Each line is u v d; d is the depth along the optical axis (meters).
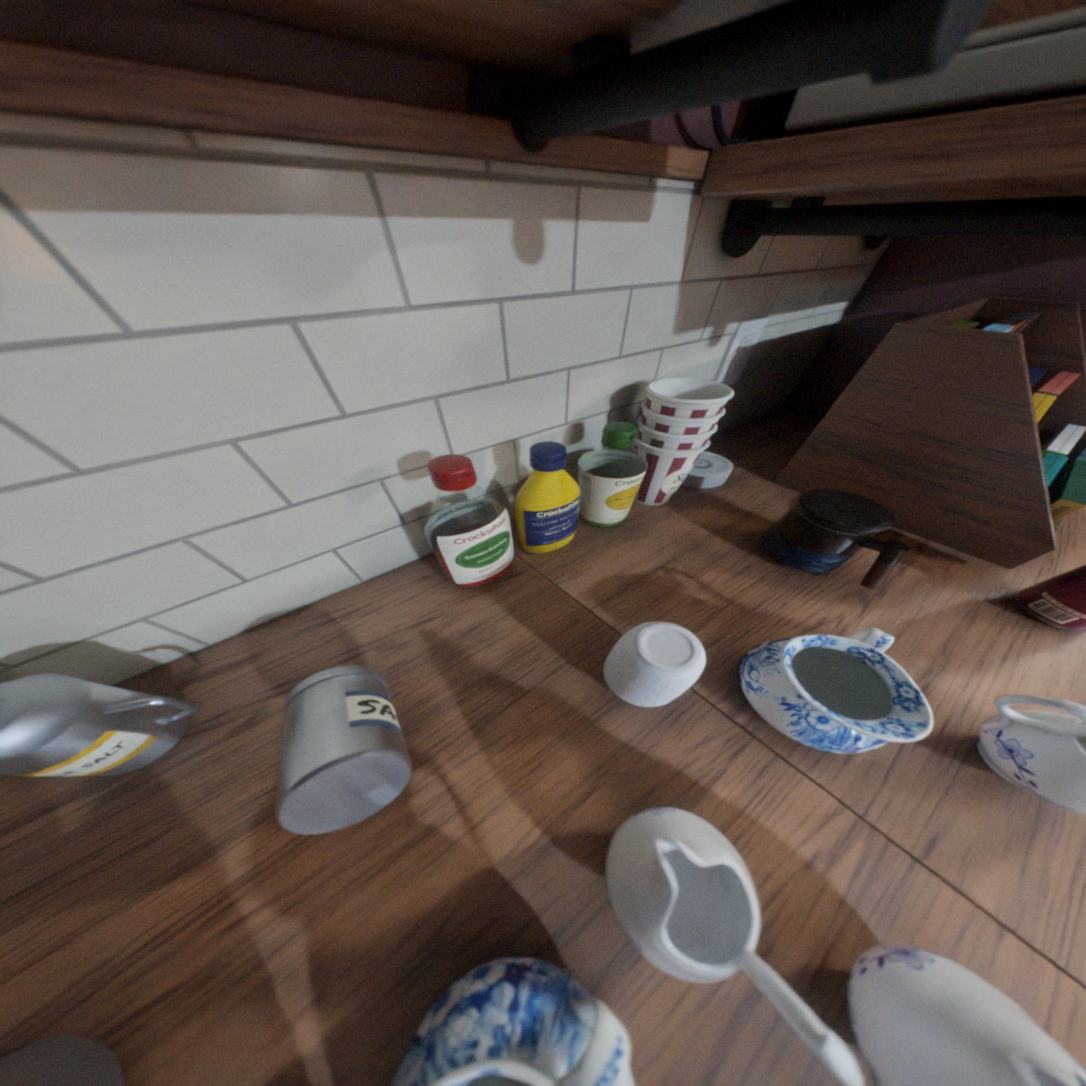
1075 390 0.509
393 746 0.207
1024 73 0.202
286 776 0.188
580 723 0.294
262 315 0.205
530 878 0.223
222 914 0.212
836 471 0.498
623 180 0.268
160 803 0.253
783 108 0.289
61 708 0.215
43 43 0.129
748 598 0.394
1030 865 0.227
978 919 0.209
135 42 0.138
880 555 0.358
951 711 0.300
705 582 0.412
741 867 0.182
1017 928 0.207
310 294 0.211
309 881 0.222
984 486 0.399
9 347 0.164
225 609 0.330
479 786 0.260
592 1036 0.138
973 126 0.201
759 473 0.598
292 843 0.236
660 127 0.267
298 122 0.163
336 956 0.199
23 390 0.175
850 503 0.377
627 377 0.429
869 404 0.428
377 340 0.248
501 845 0.235
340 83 0.171
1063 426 0.536
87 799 0.255
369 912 0.212
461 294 0.259
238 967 0.196
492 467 0.403
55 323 0.166
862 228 0.300
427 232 0.222
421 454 0.336
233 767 0.270
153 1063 0.174
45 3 0.125
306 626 0.367
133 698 0.259
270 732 0.289
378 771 0.200
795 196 0.304
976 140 0.203
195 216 0.168
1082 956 0.199
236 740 0.284
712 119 0.262
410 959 0.198
